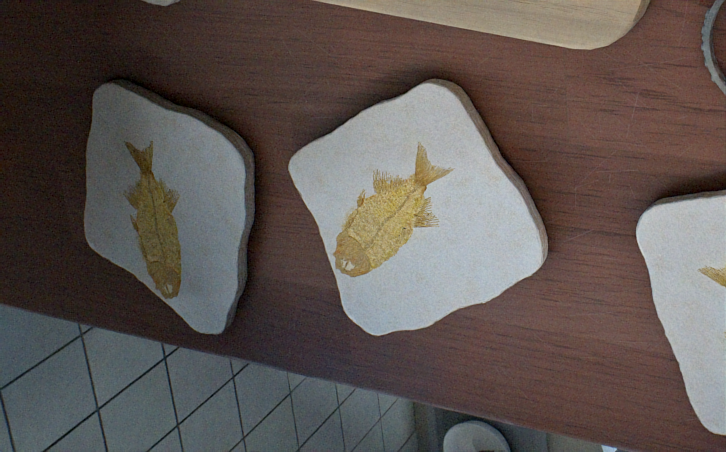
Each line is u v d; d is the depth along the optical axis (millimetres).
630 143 415
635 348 442
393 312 477
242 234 501
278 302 517
